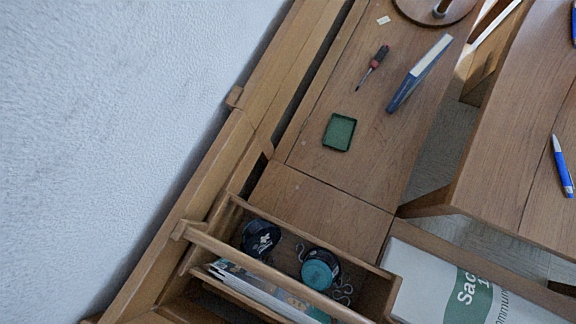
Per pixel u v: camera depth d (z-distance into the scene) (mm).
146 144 437
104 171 385
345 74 1046
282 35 622
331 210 915
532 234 614
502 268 867
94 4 289
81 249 417
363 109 1008
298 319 602
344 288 807
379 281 674
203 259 677
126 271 548
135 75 362
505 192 636
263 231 761
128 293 490
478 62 1459
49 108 293
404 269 843
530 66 716
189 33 418
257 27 598
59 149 318
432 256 863
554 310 843
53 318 447
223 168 602
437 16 1074
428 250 881
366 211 913
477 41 1604
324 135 984
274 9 635
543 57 721
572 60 717
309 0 664
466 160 657
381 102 1014
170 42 392
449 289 828
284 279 482
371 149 968
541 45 730
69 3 274
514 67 717
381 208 917
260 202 925
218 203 627
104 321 481
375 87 1030
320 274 727
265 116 730
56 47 277
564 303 848
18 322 403
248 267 488
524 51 727
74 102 309
